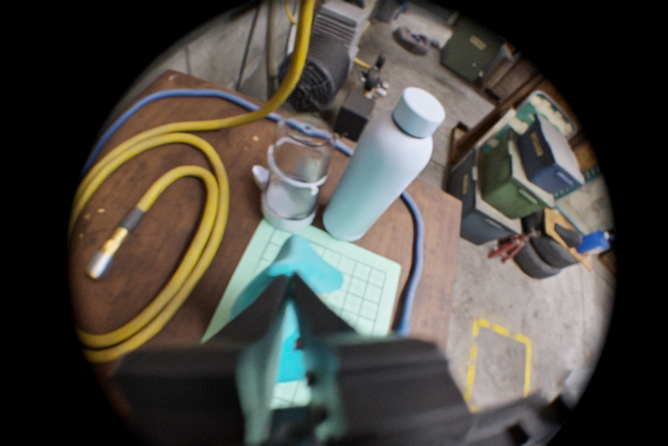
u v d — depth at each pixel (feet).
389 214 1.346
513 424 0.211
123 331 0.740
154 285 0.872
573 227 5.371
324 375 0.206
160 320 0.807
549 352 5.451
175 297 0.848
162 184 0.966
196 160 1.091
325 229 1.188
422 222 1.364
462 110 7.790
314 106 1.873
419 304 1.217
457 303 4.972
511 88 7.945
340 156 1.373
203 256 0.928
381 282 1.179
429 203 1.476
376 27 8.191
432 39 9.200
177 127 1.071
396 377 0.173
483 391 4.496
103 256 0.768
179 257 0.936
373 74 1.885
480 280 5.396
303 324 0.289
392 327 1.130
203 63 1.613
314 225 1.176
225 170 1.122
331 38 1.757
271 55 1.619
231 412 0.166
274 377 0.291
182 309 0.880
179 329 0.855
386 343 0.175
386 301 1.154
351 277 1.137
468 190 5.002
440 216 1.469
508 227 4.674
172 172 0.990
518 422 0.207
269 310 0.271
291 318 0.505
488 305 5.237
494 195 4.344
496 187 4.217
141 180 0.977
